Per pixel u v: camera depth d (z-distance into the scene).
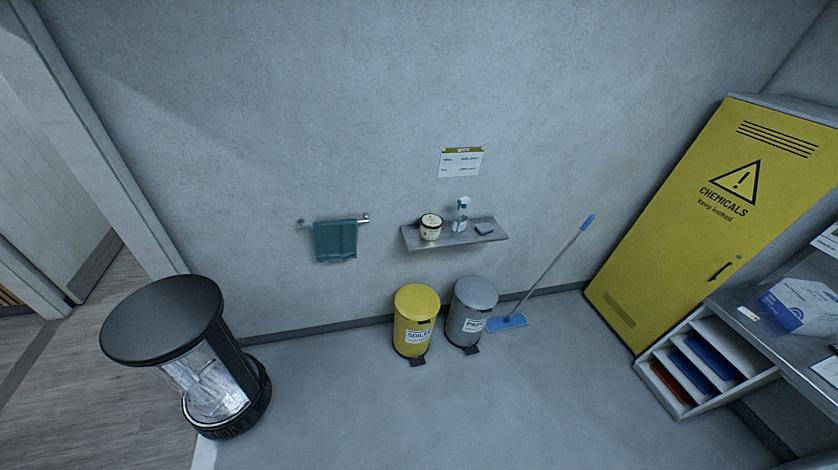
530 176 1.735
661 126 1.724
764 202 1.460
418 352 2.109
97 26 0.898
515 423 1.881
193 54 1.002
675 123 1.735
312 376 2.022
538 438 1.823
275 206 1.462
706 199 1.698
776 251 1.553
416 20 1.094
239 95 1.115
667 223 1.919
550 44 1.266
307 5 0.991
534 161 1.669
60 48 0.908
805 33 1.534
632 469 1.725
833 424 1.573
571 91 1.437
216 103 1.114
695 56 1.471
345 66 1.138
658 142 1.804
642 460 1.763
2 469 1.519
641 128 1.697
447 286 2.266
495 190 1.741
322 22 1.031
